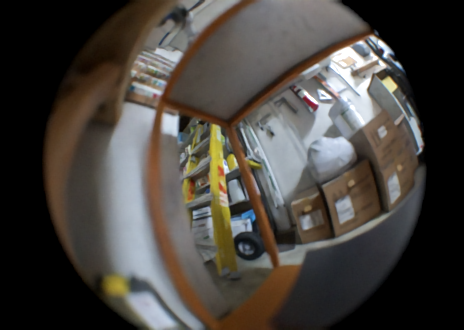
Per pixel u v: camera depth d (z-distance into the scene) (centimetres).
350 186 36.2
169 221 25.1
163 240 13.1
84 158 9.5
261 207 37.8
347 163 42.7
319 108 87.0
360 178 33.1
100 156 14.6
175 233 24.4
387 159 16.9
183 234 26.0
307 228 52.3
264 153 126.7
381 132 19.5
